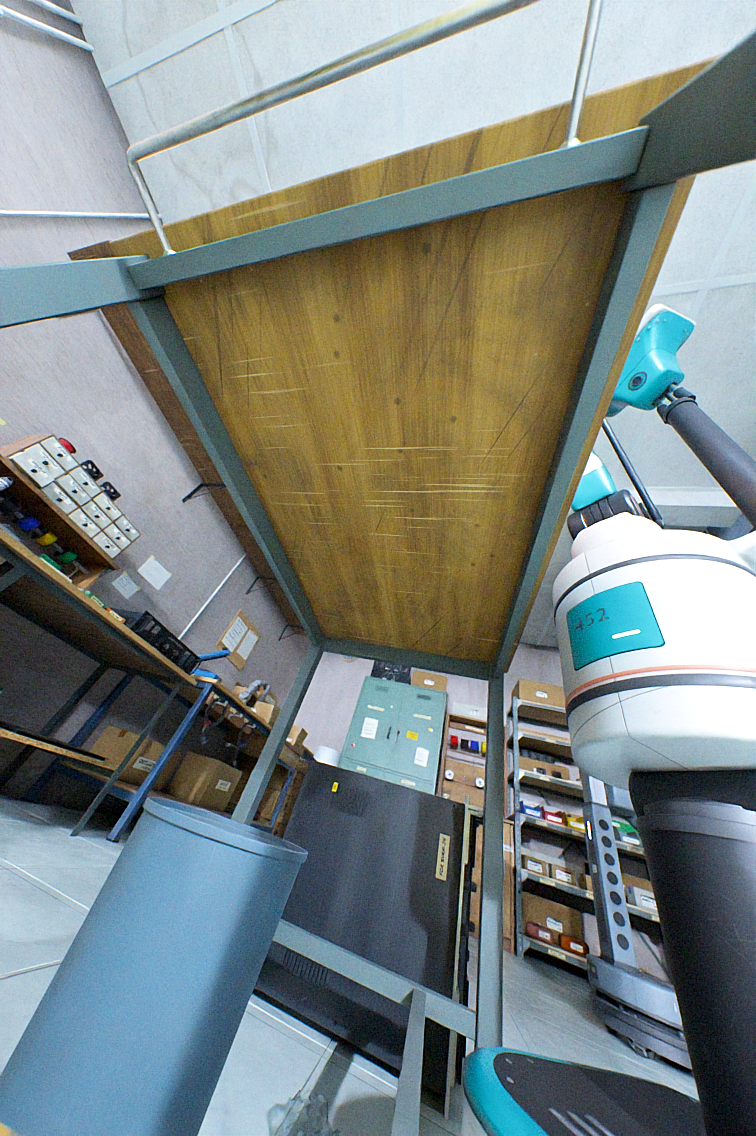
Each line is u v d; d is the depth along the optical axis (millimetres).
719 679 348
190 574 2643
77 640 1825
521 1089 280
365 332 390
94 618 1371
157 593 2377
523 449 442
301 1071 543
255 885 390
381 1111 520
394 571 706
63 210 1645
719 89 149
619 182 265
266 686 3379
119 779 1865
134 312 401
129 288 373
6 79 1416
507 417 418
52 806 1790
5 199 1451
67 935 684
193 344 456
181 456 2447
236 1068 503
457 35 1386
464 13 217
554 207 283
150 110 1778
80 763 1614
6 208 1457
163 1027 311
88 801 2068
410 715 3593
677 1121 320
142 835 403
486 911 560
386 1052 609
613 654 436
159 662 1693
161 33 1583
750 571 454
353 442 503
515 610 627
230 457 563
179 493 2464
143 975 322
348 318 384
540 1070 323
